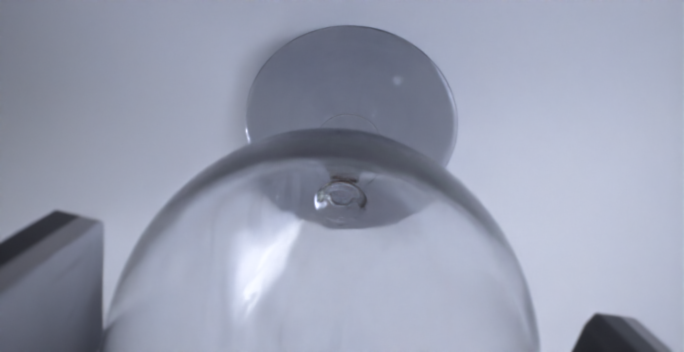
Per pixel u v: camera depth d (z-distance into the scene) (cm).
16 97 17.4
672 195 18.0
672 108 16.2
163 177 18.9
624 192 18.1
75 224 6.3
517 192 18.4
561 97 16.4
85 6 15.6
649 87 15.9
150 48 16.3
